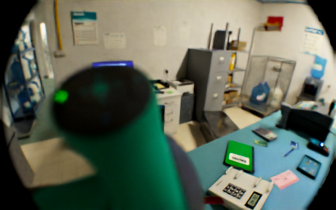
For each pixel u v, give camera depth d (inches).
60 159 71.31
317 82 93.20
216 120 89.37
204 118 94.65
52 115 3.29
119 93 3.67
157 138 4.03
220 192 22.48
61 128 3.12
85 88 3.71
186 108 106.02
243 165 28.73
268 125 44.31
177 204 3.82
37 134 87.53
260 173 27.46
